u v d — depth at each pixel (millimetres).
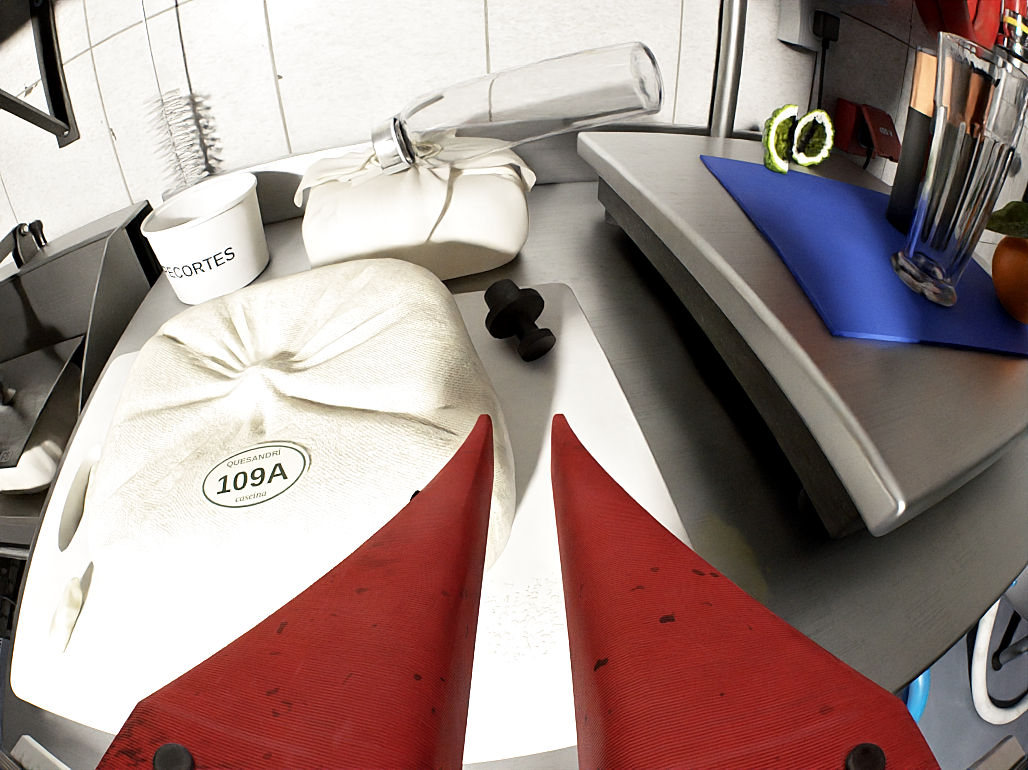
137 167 441
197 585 123
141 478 145
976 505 206
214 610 126
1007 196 668
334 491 142
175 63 371
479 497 85
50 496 237
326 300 223
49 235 448
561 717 151
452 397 174
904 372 182
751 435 272
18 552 283
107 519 131
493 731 148
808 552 211
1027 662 544
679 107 529
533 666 168
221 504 136
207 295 397
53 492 218
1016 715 420
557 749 155
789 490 241
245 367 196
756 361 259
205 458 154
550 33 447
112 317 404
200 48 370
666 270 360
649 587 53
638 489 228
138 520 131
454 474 86
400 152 332
